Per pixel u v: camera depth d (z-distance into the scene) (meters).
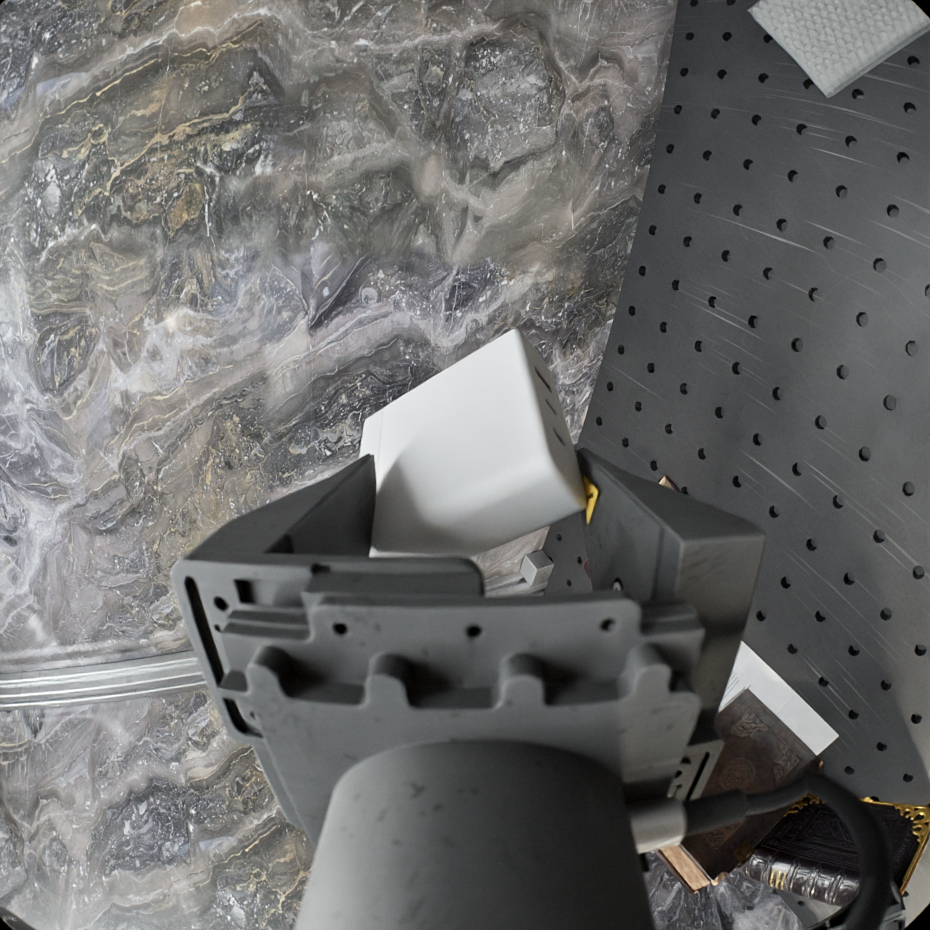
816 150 0.273
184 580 0.081
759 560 0.082
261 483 0.462
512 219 0.424
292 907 0.324
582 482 0.147
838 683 0.325
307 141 0.304
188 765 0.437
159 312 0.324
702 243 0.419
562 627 0.067
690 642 0.067
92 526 0.386
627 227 0.487
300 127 0.294
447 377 0.178
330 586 0.075
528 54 0.323
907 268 0.235
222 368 0.379
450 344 0.476
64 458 0.338
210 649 0.087
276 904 0.323
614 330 0.559
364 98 0.300
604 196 0.450
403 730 0.066
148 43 0.194
